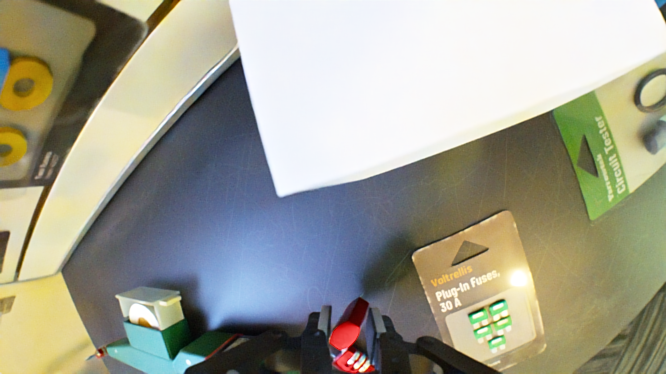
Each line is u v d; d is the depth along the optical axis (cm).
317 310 20.3
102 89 8.1
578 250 14.5
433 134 6.0
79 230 28.9
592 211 14.1
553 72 5.1
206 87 23.9
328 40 6.8
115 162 24.1
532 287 15.3
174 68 19.9
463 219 17.6
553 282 14.9
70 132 8.4
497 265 16.3
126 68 16.7
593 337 12.8
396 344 11.7
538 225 15.8
